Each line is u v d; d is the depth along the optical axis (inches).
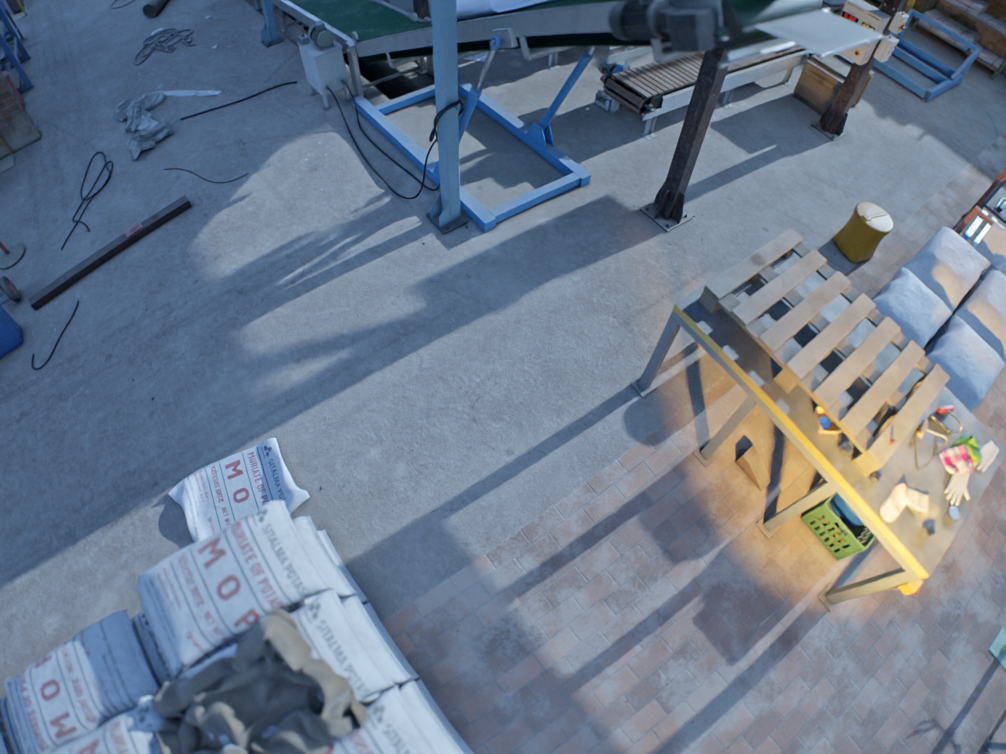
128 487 118.36
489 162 176.77
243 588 78.41
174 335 140.75
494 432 128.46
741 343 101.91
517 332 142.45
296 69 211.38
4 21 216.16
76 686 73.51
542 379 135.69
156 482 119.41
